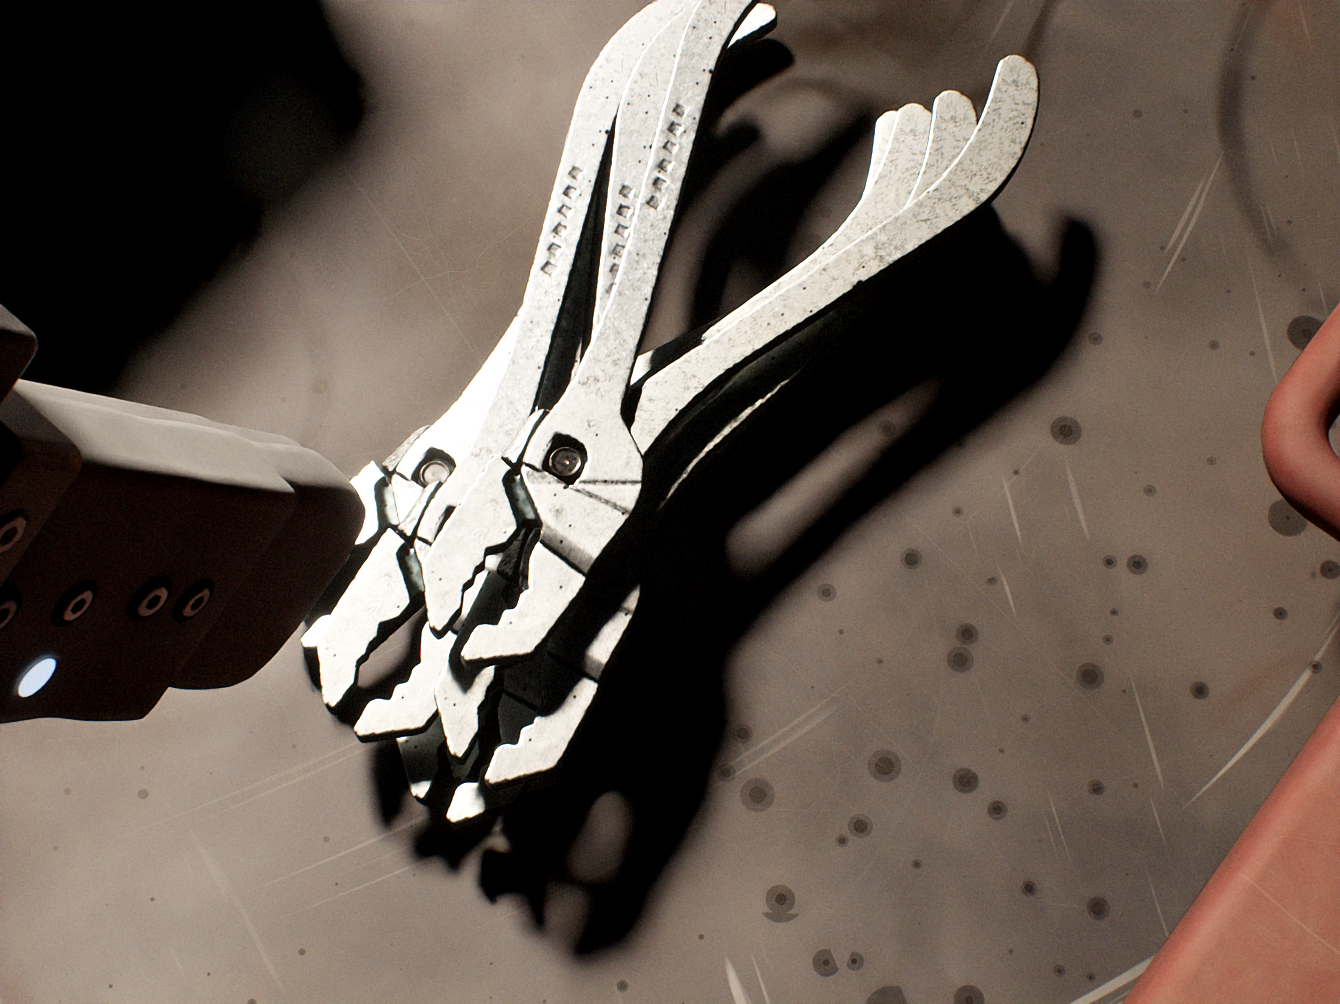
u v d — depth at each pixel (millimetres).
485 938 463
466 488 471
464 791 460
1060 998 464
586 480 457
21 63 525
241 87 525
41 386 240
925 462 501
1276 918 417
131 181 516
